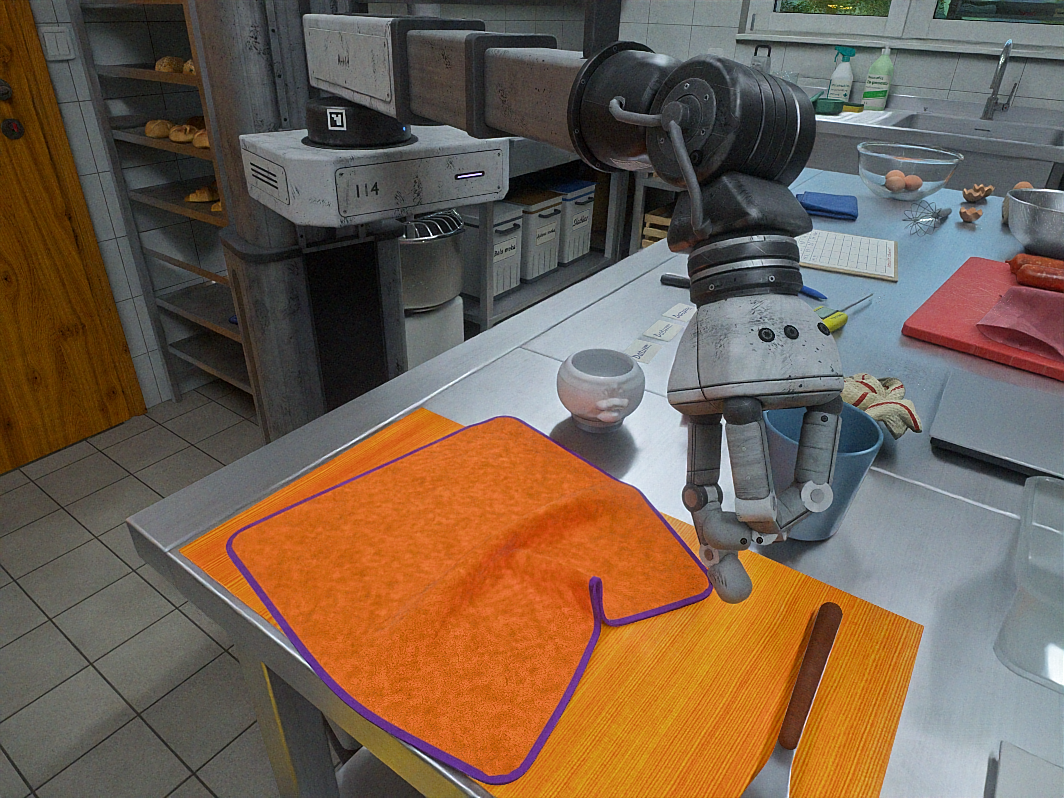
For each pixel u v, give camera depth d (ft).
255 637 1.445
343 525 1.677
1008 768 1.149
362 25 2.333
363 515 1.712
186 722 4.356
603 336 2.719
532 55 1.577
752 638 1.413
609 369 2.210
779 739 1.167
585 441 2.059
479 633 1.399
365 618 1.425
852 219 4.374
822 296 3.115
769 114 1.128
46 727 4.286
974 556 1.655
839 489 1.576
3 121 5.665
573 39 12.091
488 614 1.443
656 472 1.930
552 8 11.340
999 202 4.961
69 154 6.179
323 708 1.371
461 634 1.394
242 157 3.200
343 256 3.780
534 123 1.624
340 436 2.049
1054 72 8.762
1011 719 1.264
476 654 1.353
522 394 2.298
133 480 6.541
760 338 1.083
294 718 1.814
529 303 9.497
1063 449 1.987
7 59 5.564
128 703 4.463
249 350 4.009
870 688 1.311
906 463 1.997
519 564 1.542
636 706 1.268
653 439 2.078
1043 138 8.817
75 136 6.248
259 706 1.807
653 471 1.934
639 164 1.385
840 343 2.720
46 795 3.912
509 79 1.675
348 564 1.561
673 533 1.682
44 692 4.505
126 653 4.804
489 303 8.720
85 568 5.511
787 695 1.295
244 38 3.086
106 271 6.859
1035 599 1.533
